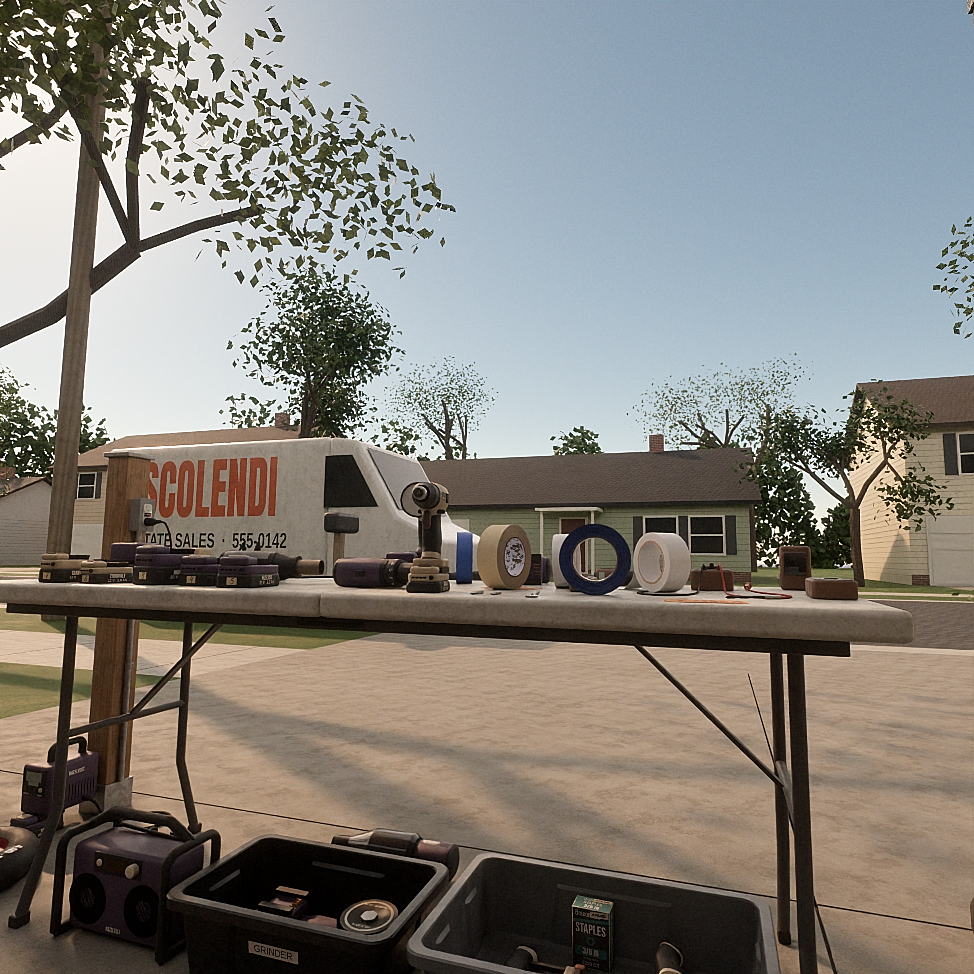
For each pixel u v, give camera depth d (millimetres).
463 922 1288
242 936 1208
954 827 1990
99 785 2024
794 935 1410
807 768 1021
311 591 1178
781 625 912
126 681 2088
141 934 1323
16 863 1574
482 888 1399
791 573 1401
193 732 2962
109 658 2073
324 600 1153
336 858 1441
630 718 3300
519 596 1091
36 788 1870
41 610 1435
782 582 1410
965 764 2607
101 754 2042
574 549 1155
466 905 1309
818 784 2358
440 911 1213
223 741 2825
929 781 2402
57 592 1360
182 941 1336
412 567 1173
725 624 936
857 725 3206
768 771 1199
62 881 1389
